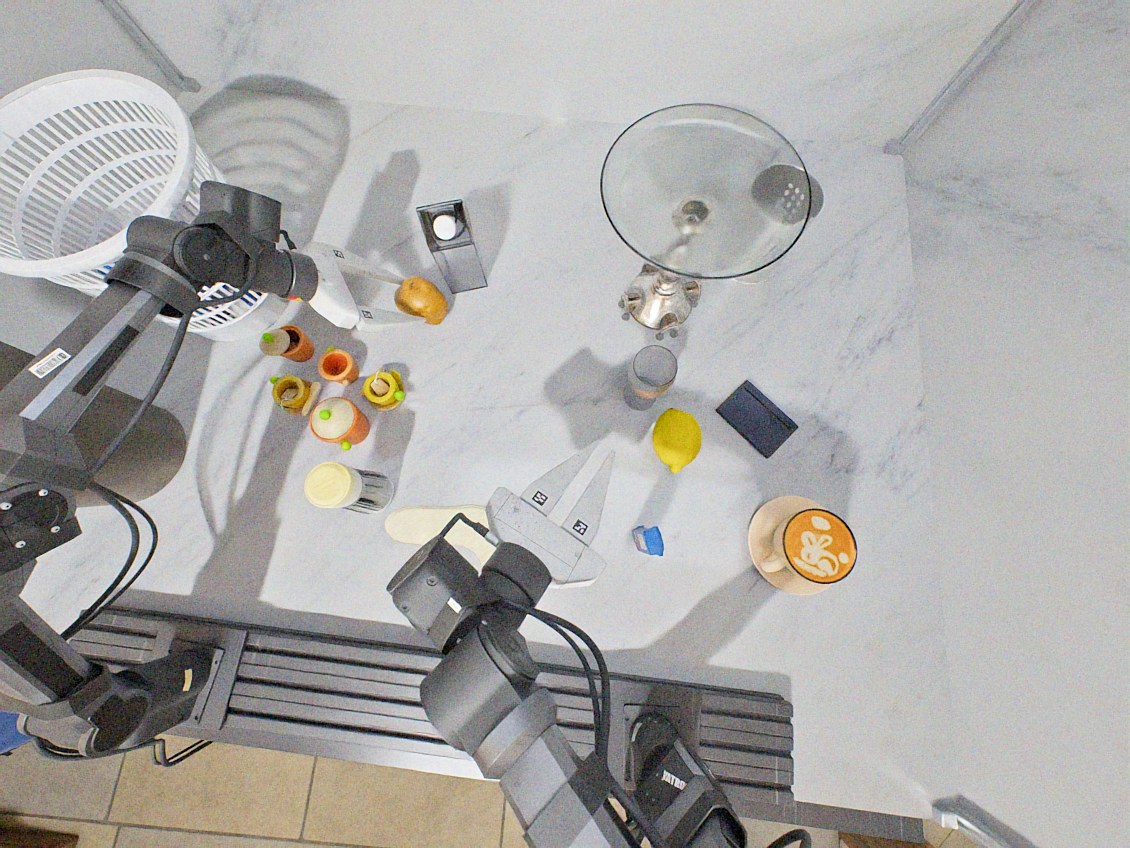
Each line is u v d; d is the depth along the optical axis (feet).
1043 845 1.540
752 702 1.845
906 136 2.607
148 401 1.252
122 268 1.226
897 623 2.039
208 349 2.404
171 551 2.140
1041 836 1.549
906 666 1.994
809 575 1.865
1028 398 1.768
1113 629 1.415
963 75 2.220
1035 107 1.879
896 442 2.251
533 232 2.576
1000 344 1.915
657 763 1.503
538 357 2.380
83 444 1.743
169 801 4.353
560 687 1.884
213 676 1.852
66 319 2.377
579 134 2.751
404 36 2.415
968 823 1.754
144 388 2.350
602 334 2.411
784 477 2.210
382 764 1.920
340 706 1.851
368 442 2.269
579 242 2.557
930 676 1.983
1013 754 1.672
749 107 2.572
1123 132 1.545
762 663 2.001
